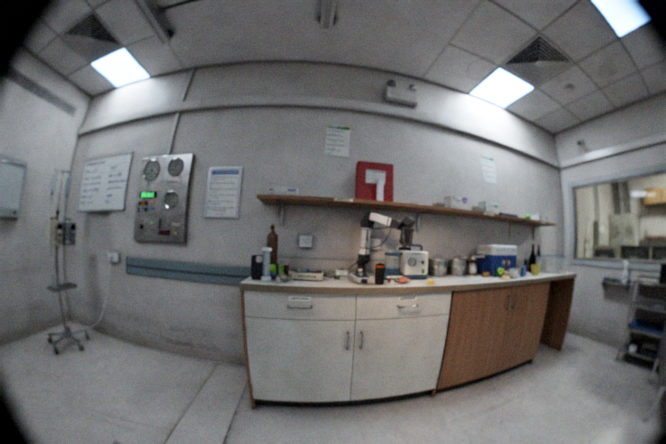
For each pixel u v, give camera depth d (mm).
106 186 1513
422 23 1221
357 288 1267
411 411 1249
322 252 1844
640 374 587
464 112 2052
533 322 1514
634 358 828
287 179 1804
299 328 1241
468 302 1396
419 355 1346
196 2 864
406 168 1945
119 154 1528
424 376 1355
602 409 592
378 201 1614
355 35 1453
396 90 1851
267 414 1167
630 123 982
